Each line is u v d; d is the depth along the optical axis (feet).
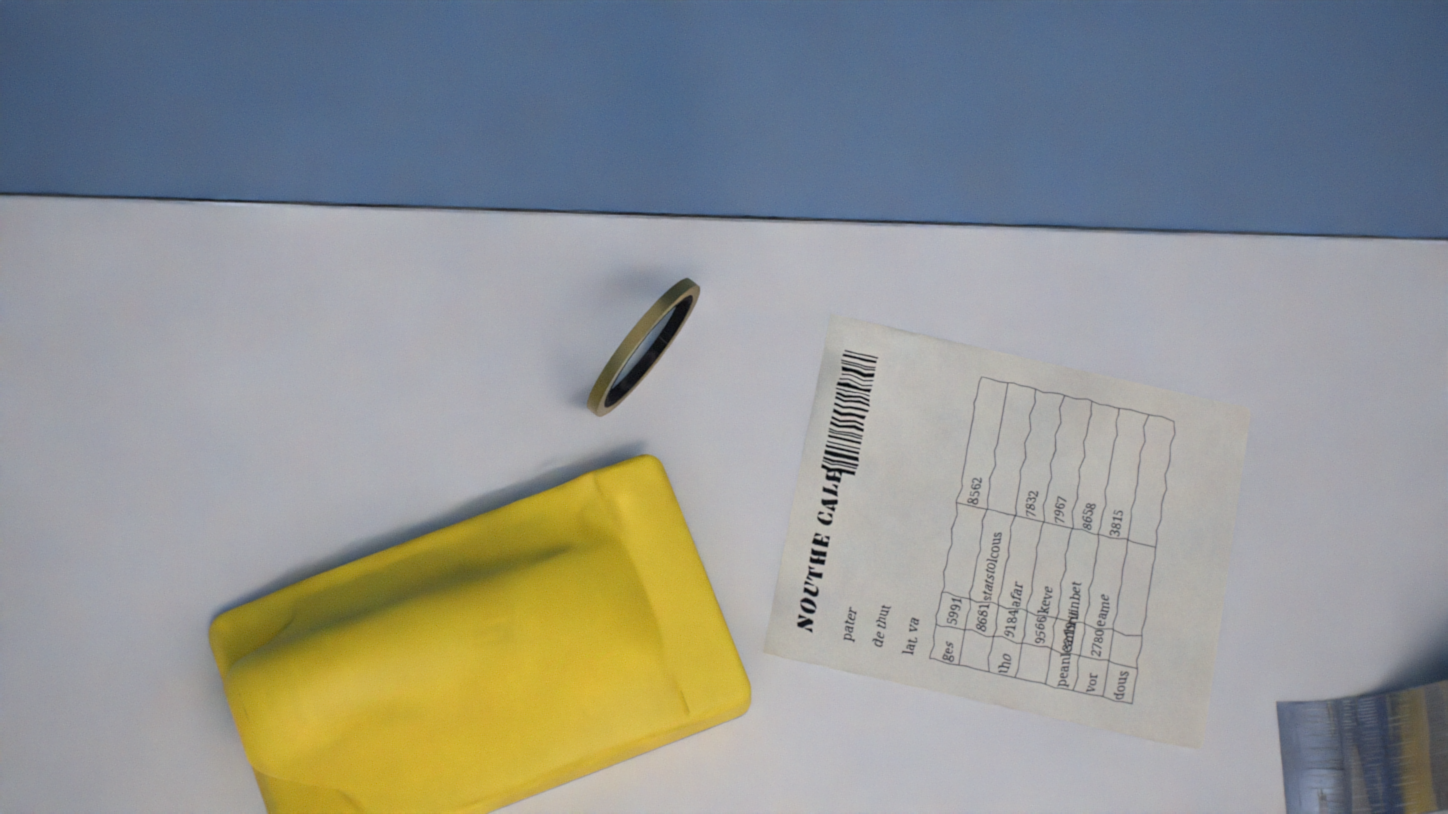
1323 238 2.425
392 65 2.080
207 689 2.189
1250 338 2.382
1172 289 2.390
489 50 2.056
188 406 2.266
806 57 2.071
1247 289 2.398
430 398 2.289
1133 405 2.348
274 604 2.172
